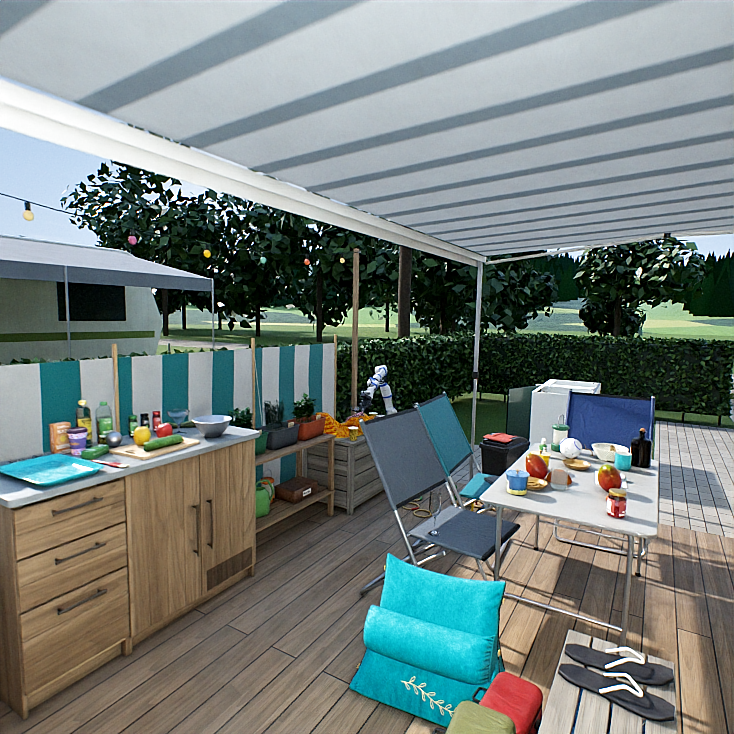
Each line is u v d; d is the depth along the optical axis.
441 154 1.626
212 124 1.352
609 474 2.268
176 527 2.305
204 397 3.335
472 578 2.837
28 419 2.392
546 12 0.905
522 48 1.016
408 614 1.947
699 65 1.091
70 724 1.787
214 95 1.187
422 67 1.084
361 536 3.350
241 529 2.679
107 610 2.035
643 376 7.414
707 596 2.695
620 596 2.680
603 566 3.002
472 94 1.205
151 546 2.195
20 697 1.799
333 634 2.317
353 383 4.857
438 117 1.331
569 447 2.826
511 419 4.989
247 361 3.649
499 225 2.819
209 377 3.351
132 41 0.954
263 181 1.784
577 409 3.611
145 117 1.296
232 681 2.010
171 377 3.087
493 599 1.872
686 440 6.216
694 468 5.038
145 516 2.157
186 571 2.375
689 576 2.903
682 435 6.485
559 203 2.314
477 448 5.657
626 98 1.249
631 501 2.199
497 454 4.065
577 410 3.608
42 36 0.932
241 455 2.638
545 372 8.196
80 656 1.950
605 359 7.706
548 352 8.144
